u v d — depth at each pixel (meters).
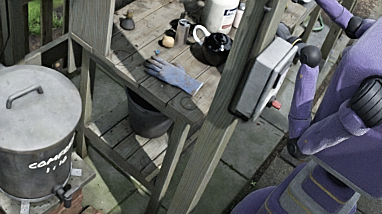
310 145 1.107
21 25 1.922
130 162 1.797
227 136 1.154
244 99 0.985
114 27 1.735
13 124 1.314
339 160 1.118
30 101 1.394
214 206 1.943
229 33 1.744
